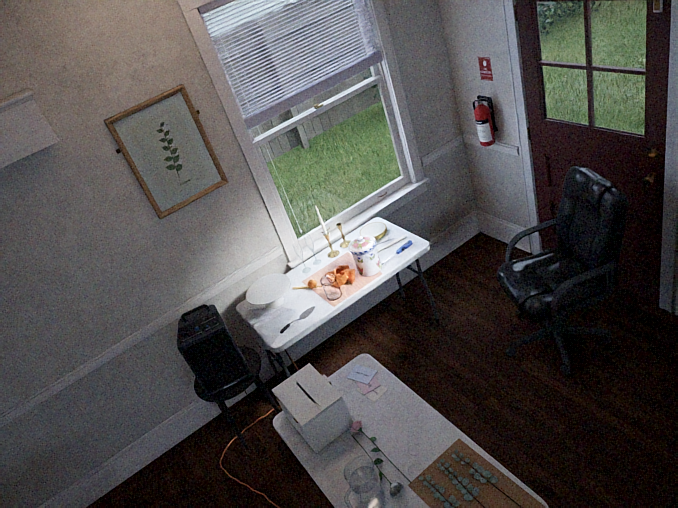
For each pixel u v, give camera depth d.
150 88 2.942
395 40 3.665
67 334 3.153
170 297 3.421
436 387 3.554
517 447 3.057
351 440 2.506
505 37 3.433
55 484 3.434
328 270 3.641
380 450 2.393
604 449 2.906
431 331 3.973
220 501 3.333
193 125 3.122
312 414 2.426
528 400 3.279
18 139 2.595
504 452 3.056
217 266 3.525
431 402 3.470
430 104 4.013
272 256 3.701
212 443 3.720
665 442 2.842
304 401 2.501
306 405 2.478
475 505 2.101
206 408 3.845
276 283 3.470
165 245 3.288
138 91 2.915
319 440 2.483
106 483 3.616
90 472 3.528
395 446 2.413
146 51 2.869
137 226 3.158
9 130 2.564
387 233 3.796
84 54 2.722
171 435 3.764
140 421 3.609
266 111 3.345
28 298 2.972
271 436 3.622
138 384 3.508
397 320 4.170
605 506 2.677
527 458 2.989
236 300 3.690
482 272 4.332
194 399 3.780
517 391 3.352
